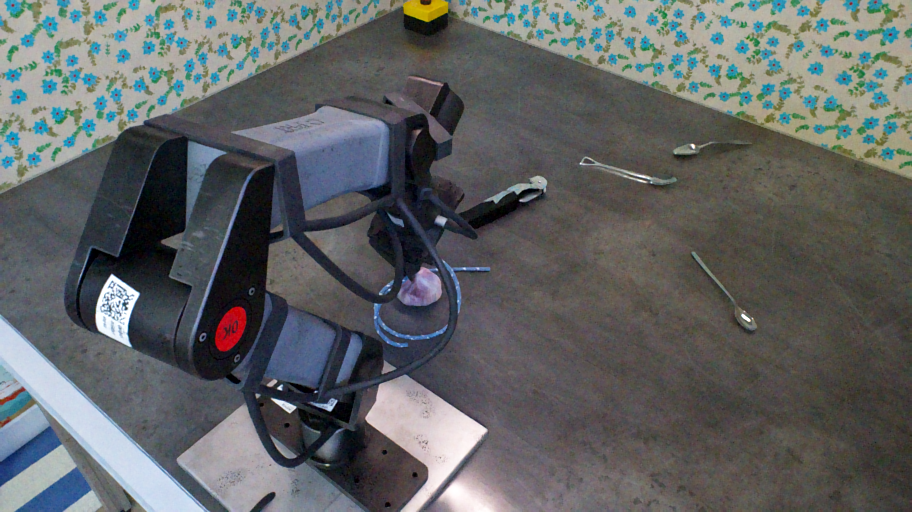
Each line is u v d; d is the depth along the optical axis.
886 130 1.092
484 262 0.935
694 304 0.887
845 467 0.717
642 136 1.181
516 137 1.168
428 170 0.608
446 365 0.803
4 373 1.734
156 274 0.371
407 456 0.688
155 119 0.403
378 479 0.669
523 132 1.180
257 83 1.281
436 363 0.805
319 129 0.473
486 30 1.477
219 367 0.385
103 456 0.707
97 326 0.382
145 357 0.800
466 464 0.708
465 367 0.801
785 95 1.161
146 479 0.690
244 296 0.387
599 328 0.852
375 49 1.397
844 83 1.094
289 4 1.297
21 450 1.596
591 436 0.737
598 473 0.705
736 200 1.053
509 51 1.406
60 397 0.759
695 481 0.701
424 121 0.582
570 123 1.206
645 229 0.996
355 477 0.670
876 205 1.053
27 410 1.571
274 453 0.504
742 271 0.935
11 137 0.996
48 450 1.598
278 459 0.513
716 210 1.034
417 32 1.456
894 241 0.991
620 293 0.898
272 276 0.904
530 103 1.253
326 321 0.570
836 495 0.693
